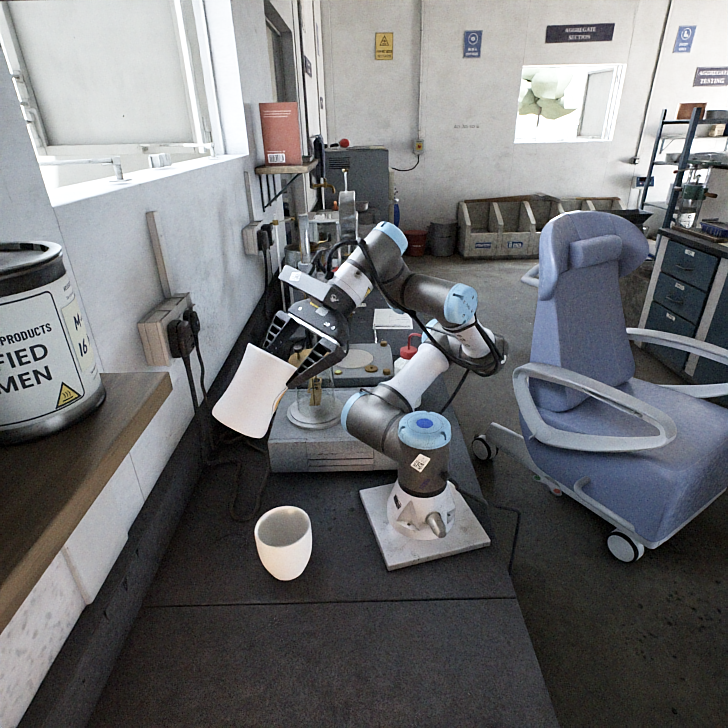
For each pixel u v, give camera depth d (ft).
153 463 2.837
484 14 16.931
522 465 7.671
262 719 1.961
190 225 3.545
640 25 17.135
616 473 5.659
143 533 2.494
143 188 2.792
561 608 5.410
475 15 16.941
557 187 19.655
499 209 19.836
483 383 10.104
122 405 1.345
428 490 2.638
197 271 3.672
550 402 6.414
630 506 5.617
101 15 4.837
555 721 1.932
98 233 2.303
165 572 2.622
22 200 1.791
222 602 2.449
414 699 2.017
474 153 19.022
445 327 2.612
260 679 2.103
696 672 4.756
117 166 2.684
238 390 2.232
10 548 0.890
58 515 0.969
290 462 3.257
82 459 1.127
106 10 4.817
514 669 2.119
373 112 18.311
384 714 1.968
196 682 2.097
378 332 5.584
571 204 19.778
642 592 5.571
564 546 6.196
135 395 1.394
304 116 11.145
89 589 2.116
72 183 6.759
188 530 2.892
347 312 2.430
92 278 2.243
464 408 9.236
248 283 5.300
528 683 2.065
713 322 8.972
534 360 6.480
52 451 1.158
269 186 6.539
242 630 2.310
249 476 3.328
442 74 17.760
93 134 5.349
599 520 6.585
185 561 2.685
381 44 17.291
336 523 2.918
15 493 1.026
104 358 2.330
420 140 18.559
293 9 9.451
